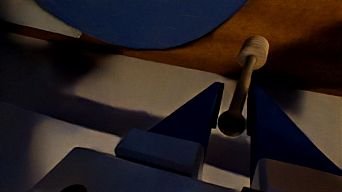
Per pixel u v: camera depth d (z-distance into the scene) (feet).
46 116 0.615
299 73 0.748
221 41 0.748
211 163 0.659
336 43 0.627
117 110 0.810
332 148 0.668
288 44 0.673
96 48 1.026
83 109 0.824
